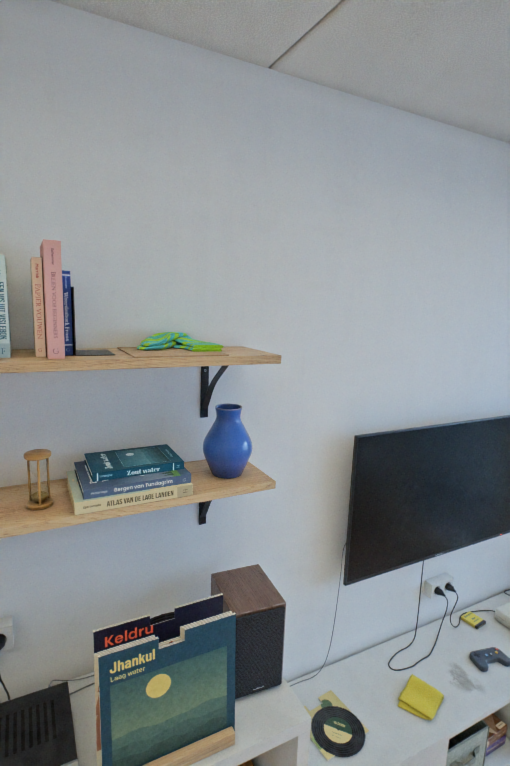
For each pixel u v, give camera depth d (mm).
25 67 984
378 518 1616
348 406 1573
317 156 1351
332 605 1702
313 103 1315
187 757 1024
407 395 1698
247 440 1196
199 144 1184
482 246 1749
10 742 995
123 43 1063
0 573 1136
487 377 1899
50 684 1246
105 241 1118
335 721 1485
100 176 1088
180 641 1011
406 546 1713
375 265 1522
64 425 1147
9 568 1144
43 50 993
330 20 1018
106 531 1245
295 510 1542
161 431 1270
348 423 1586
